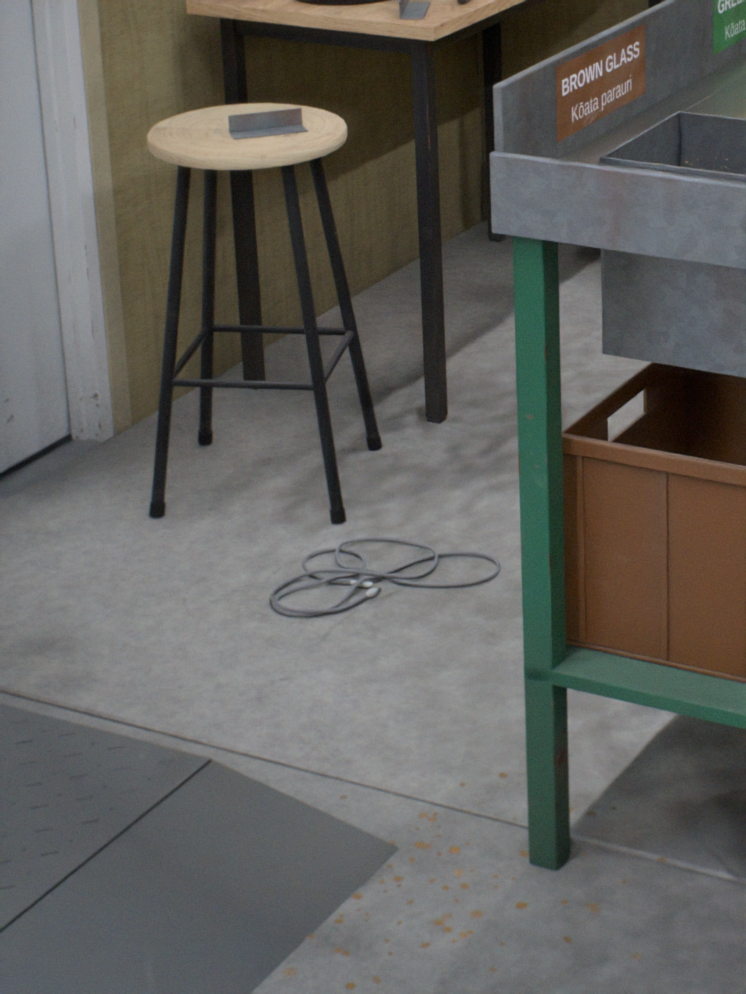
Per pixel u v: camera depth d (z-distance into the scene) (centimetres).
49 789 313.6
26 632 366.9
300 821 312.1
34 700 348.9
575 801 320.8
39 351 424.2
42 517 405.2
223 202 457.9
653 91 310.6
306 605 374.3
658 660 296.8
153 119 434.7
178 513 406.1
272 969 286.8
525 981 284.1
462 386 457.7
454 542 394.6
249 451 430.1
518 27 532.4
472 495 411.6
